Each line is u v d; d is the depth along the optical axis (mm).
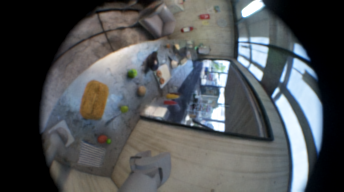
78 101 165
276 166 177
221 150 377
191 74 4935
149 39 1195
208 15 739
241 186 222
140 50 461
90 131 259
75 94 137
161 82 832
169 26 872
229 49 1483
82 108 153
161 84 882
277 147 237
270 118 371
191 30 1298
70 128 124
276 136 278
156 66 580
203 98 8293
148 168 130
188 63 1623
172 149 448
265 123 369
